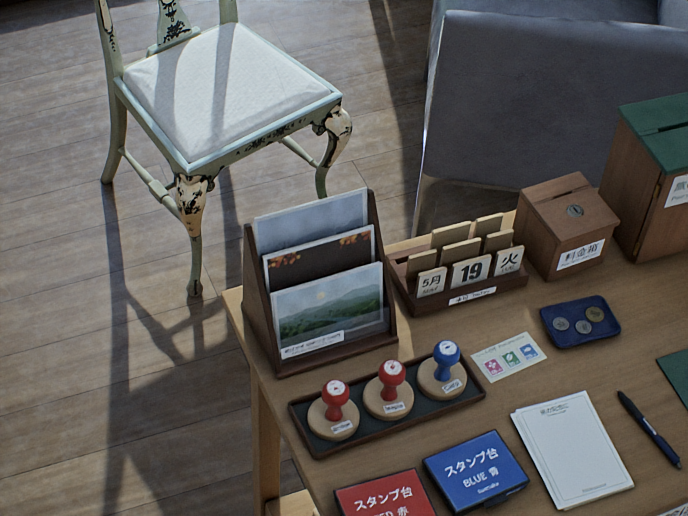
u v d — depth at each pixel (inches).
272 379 59.39
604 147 92.75
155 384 96.33
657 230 63.95
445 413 58.69
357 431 57.46
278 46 125.96
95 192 110.15
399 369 56.48
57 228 106.88
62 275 103.26
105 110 117.75
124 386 95.98
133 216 108.44
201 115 93.66
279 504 76.61
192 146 91.78
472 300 63.51
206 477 90.89
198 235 97.39
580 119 90.73
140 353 98.29
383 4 132.12
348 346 60.67
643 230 63.93
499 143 93.59
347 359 60.52
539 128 91.89
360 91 121.86
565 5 101.46
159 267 104.60
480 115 91.56
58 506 88.12
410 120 119.39
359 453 56.84
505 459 56.35
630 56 85.63
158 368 97.41
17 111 117.00
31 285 102.28
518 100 89.94
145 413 94.39
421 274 61.07
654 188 61.71
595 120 90.64
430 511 54.23
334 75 123.30
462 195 112.85
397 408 57.76
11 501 88.02
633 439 58.25
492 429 58.22
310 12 130.29
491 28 85.27
